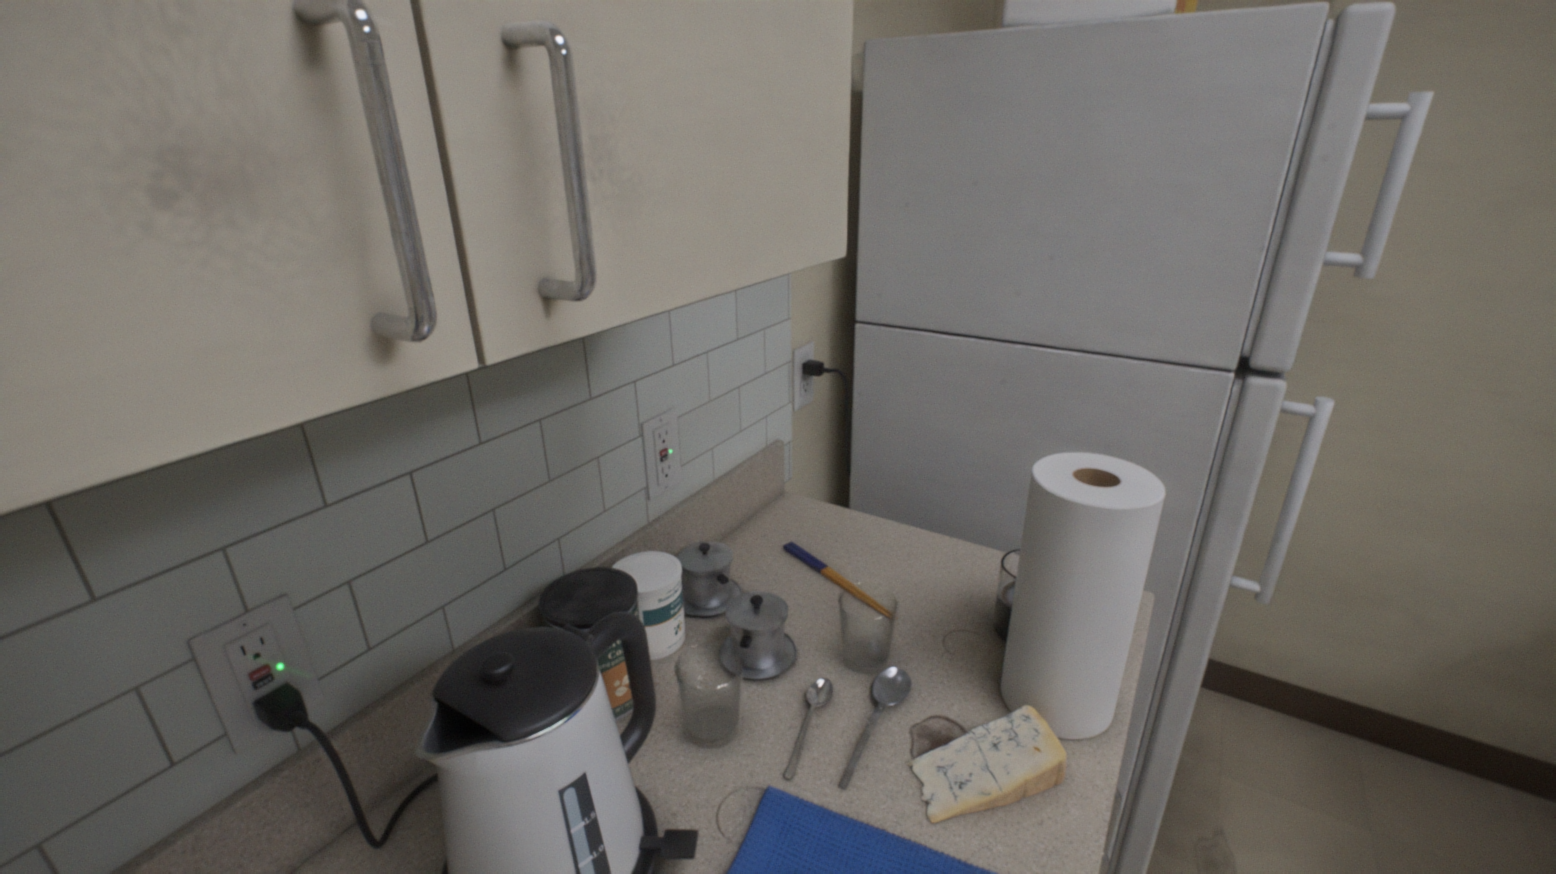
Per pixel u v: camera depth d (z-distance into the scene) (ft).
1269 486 5.880
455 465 2.269
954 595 3.201
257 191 0.783
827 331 4.334
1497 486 5.106
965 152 3.525
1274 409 3.207
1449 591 5.473
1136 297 3.343
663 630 2.789
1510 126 4.468
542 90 1.068
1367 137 4.835
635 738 2.175
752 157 1.559
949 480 4.205
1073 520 2.131
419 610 2.261
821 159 1.816
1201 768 5.889
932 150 3.605
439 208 0.966
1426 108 2.706
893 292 3.983
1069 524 2.144
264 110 0.773
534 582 2.663
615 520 2.990
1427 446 5.239
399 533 2.148
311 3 0.757
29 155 0.630
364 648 2.125
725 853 2.058
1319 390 5.471
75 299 0.674
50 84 0.633
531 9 1.025
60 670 1.528
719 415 3.503
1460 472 5.189
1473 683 5.597
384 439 2.049
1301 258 2.965
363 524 2.045
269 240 0.802
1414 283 4.965
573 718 1.651
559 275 1.166
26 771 1.513
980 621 3.028
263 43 0.760
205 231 0.750
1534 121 4.407
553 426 2.590
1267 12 2.759
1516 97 4.413
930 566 3.418
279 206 0.803
